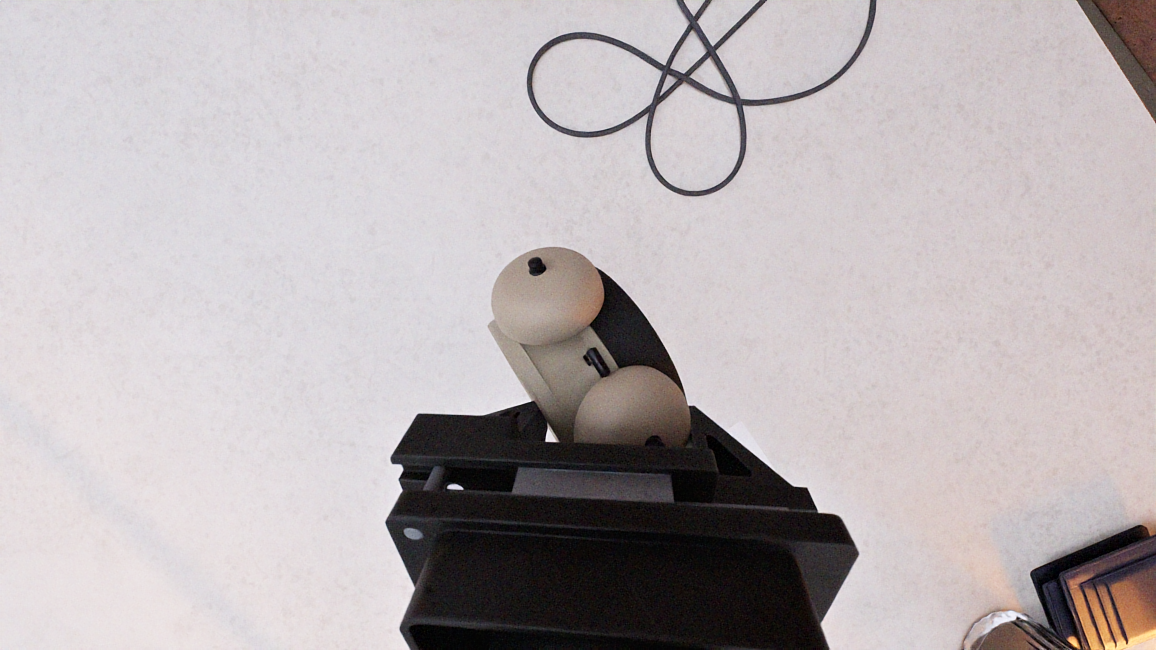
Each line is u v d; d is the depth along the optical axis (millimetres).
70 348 319
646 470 102
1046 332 327
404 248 319
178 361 320
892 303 325
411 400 323
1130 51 428
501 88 315
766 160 319
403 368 322
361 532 327
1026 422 330
